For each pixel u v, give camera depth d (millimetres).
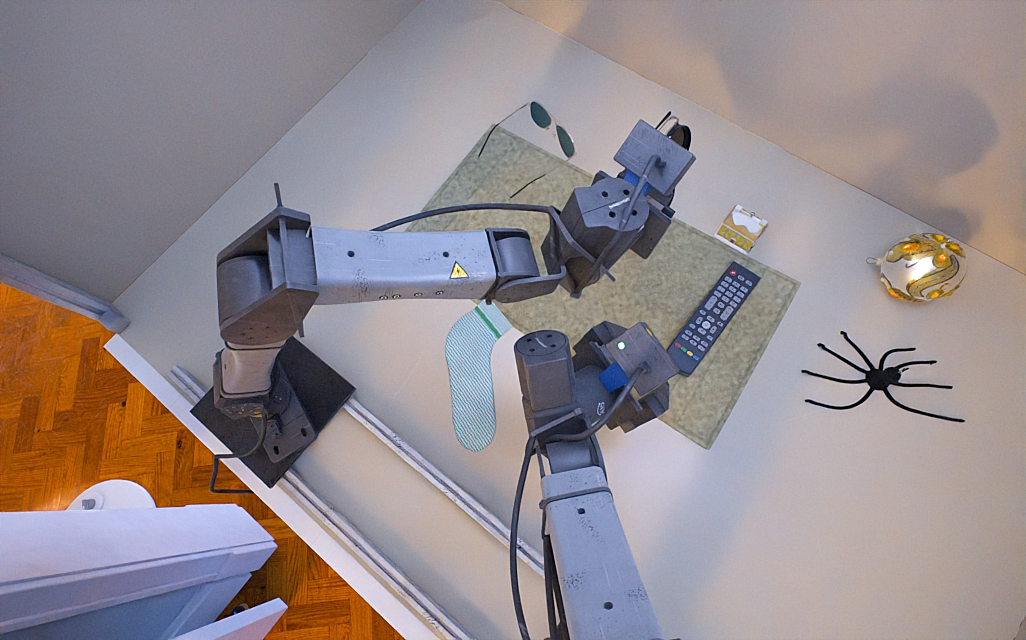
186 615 1325
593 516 428
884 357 779
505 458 776
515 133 965
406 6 1065
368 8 991
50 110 675
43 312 1853
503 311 848
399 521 758
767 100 855
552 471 490
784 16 731
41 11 611
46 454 1682
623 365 548
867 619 677
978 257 824
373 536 754
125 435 1683
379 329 858
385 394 821
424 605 705
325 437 806
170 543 1155
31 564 835
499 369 821
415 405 812
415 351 841
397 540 750
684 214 886
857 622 677
